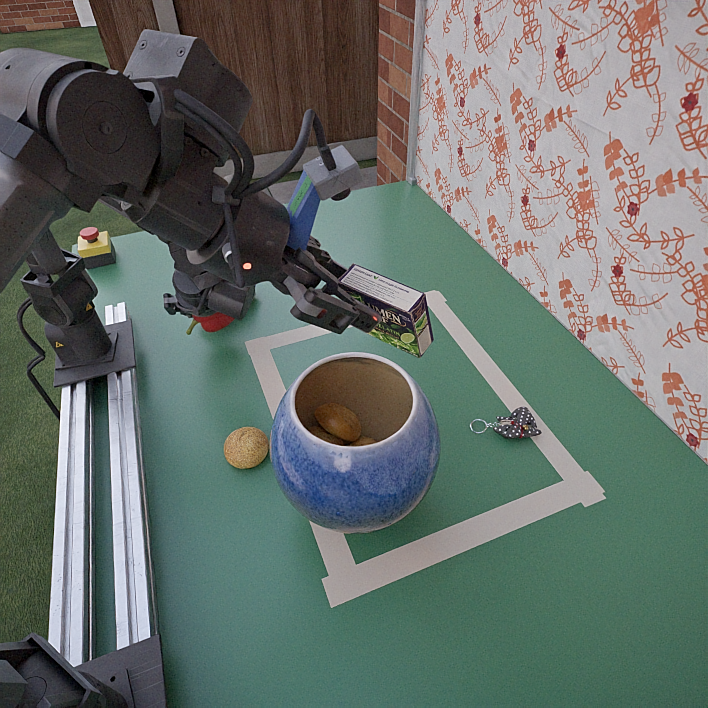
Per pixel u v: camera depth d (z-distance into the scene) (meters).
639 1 0.693
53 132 0.241
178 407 0.889
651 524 0.720
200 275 0.690
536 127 0.950
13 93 0.244
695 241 0.709
